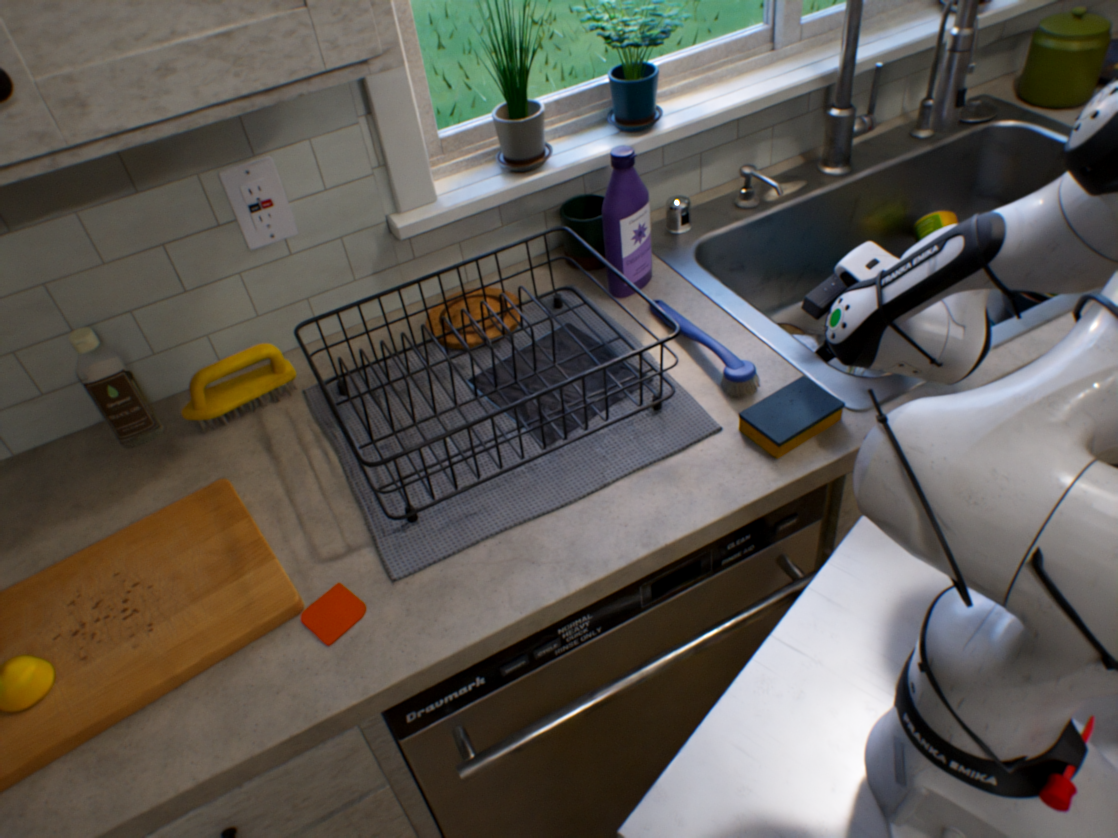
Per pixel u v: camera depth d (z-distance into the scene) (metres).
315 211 1.225
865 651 0.872
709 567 1.068
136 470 1.176
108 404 1.150
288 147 1.157
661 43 1.273
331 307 1.325
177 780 0.841
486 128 1.373
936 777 0.684
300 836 0.998
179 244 1.164
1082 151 0.653
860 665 0.861
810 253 1.559
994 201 1.677
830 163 1.512
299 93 0.829
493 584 0.965
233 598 0.967
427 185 1.272
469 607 0.947
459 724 1.016
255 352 1.201
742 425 1.083
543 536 1.007
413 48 1.249
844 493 1.130
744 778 0.794
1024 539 0.512
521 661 0.989
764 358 1.190
